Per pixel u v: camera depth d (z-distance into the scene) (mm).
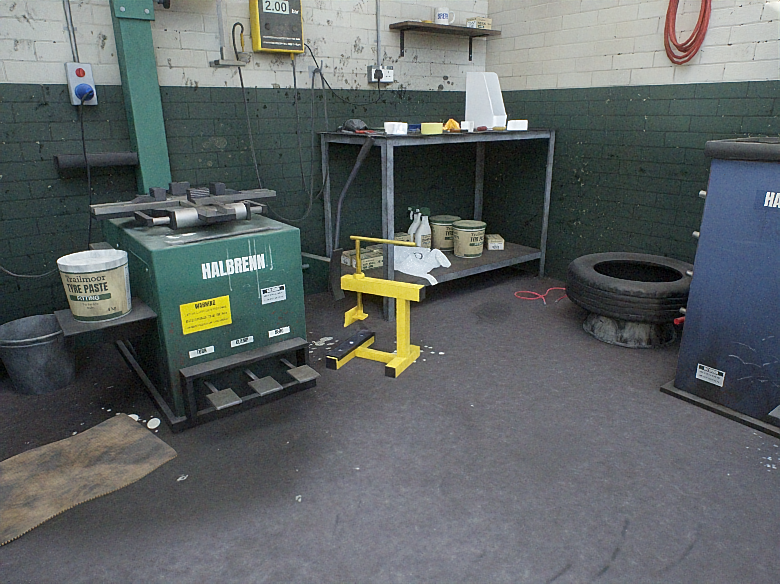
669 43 2616
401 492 1530
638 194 2885
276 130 2802
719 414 1900
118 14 2125
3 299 2272
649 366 2263
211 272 1773
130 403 2006
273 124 2784
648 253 2904
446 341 2520
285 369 2036
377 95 3110
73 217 2352
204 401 1871
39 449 1728
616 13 2791
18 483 1569
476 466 1639
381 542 1354
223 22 2345
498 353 2393
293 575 1260
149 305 1805
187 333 1775
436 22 3120
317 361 2329
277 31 2596
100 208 1848
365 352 2338
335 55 2895
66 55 2197
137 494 1529
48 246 2322
